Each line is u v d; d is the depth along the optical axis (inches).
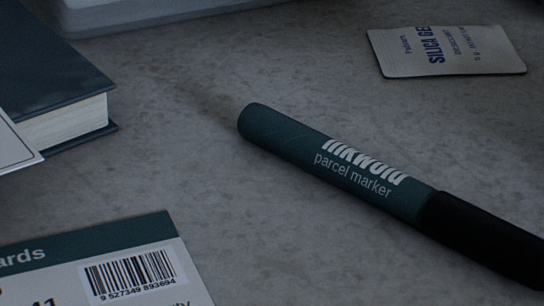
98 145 15.35
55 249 13.45
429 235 13.82
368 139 15.76
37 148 14.98
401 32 18.01
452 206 13.57
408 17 18.88
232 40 17.95
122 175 14.79
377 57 17.56
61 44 16.00
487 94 16.91
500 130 16.10
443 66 17.27
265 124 15.10
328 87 16.88
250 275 13.25
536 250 12.94
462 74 17.38
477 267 13.55
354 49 17.88
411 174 15.10
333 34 18.27
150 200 14.37
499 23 18.84
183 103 16.33
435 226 13.61
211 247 13.65
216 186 14.68
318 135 14.79
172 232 13.82
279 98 16.56
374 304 12.93
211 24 18.37
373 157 15.40
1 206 14.13
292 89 16.79
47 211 14.09
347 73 17.25
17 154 13.66
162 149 15.33
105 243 13.59
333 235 13.94
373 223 14.18
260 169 15.04
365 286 13.18
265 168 15.07
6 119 14.29
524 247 13.00
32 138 14.83
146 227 13.88
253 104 15.39
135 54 17.45
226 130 15.79
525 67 17.51
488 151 15.64
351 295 13.04
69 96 14.86
